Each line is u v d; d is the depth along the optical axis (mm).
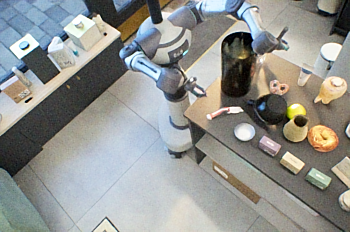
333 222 980
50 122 2187
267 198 1399
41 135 2194
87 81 2229
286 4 2640
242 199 1741
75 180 2109
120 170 2085
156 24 1183
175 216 1854
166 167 2034
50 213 2013
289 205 1366
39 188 2127
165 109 1979
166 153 2089
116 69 2399
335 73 1632
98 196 2015
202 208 1850
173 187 1952
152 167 2053
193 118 1288
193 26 1220
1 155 2015
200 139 1621
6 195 1637
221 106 1295
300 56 2319
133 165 2087
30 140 2141
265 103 1147
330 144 1086
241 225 1759
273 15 2598
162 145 2128
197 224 1806
